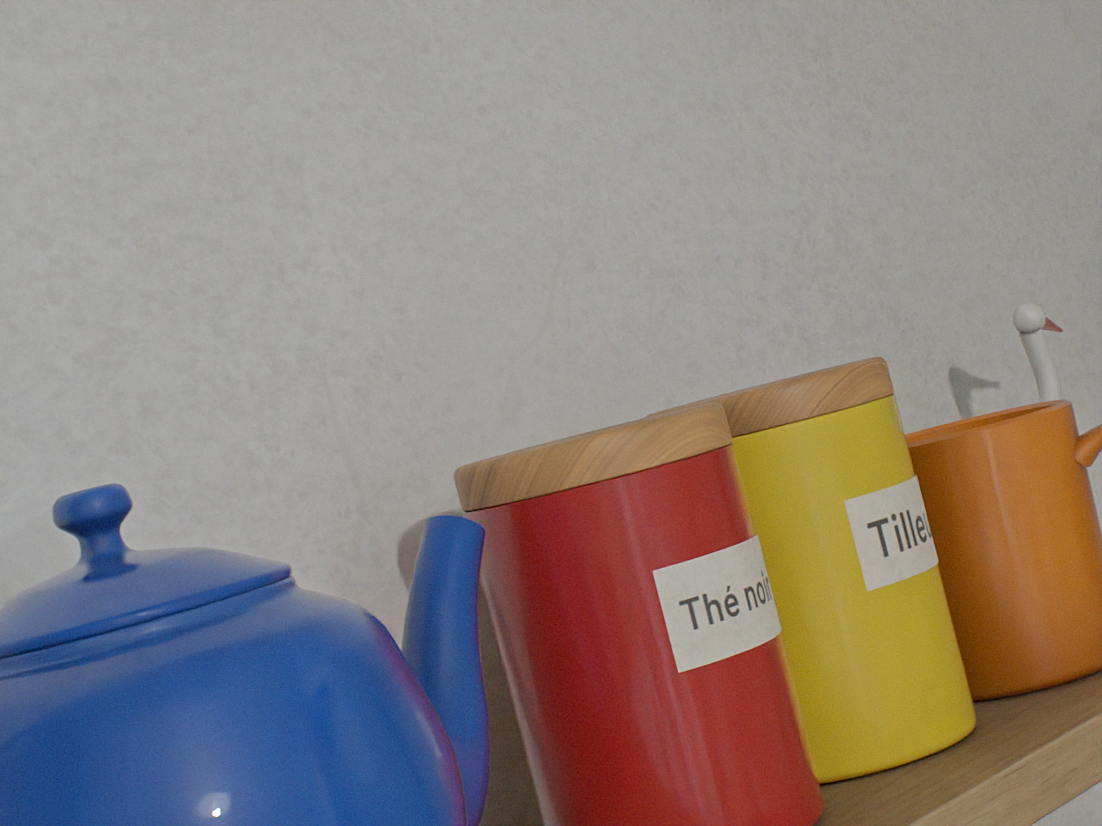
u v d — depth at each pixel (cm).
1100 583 78.6
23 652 49.1
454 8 78.7
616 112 84.3
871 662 70.3
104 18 67.0
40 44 65.1
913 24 101.4
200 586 50.1
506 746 73.8
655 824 62.6
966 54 104.4
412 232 75.1
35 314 63.2
